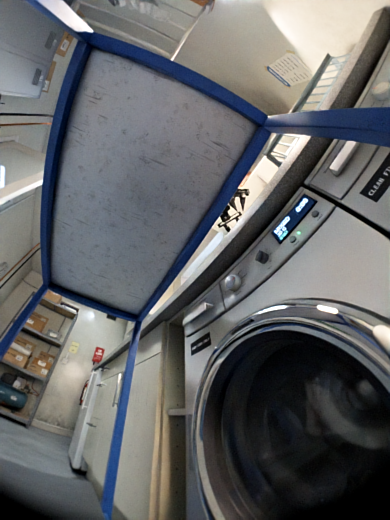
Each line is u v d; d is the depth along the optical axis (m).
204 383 0.258
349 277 0.188
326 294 0.209
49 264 0.517
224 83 1.477
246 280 0.392
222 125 0.340
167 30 0.982
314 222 0.294
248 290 0.368
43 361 1.640
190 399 0.296
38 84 0.939
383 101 0.208
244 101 0.295
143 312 0.595
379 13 0.179
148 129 0.344
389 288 0.130
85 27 0.208
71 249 0.491
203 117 0.334
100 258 0.504
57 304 2.481
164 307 0.636
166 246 0.478
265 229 0.427
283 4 0.378
